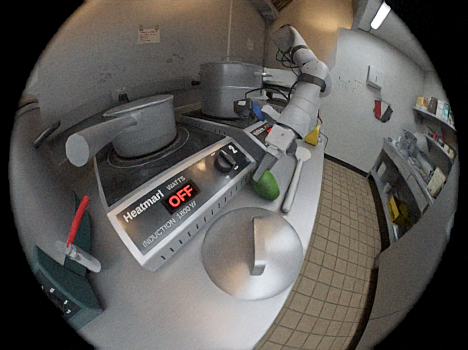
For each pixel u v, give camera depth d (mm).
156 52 398
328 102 1804
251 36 818
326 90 250
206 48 594
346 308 447
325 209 1355
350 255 860
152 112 223
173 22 347
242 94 425
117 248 179
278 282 161
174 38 416
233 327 108
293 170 418
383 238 884
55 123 75
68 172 258
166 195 205
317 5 440
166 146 295
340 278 706
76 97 210
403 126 984
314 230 1147
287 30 296
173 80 532
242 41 778
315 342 280
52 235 53
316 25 631
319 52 812
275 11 664
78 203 163
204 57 623
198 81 599
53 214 70
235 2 472
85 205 115
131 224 155
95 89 269
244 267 180
